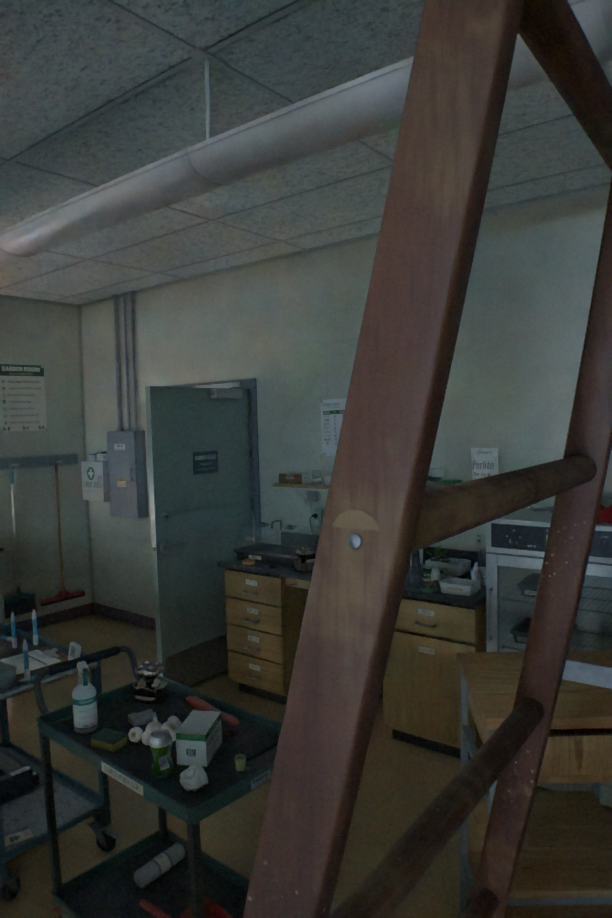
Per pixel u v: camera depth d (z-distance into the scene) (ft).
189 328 16.925
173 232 12.825
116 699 7.521
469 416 12.313
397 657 11.227
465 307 12.224
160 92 7.276
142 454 18.245
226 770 5.899
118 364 18.706
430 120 0.963
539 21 1.120
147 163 9.310
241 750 6.203
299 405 14.828
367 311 1.021
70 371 19.708
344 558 1.033
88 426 19.995
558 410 11.278
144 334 18.069
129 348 18.518
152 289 17.752
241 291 15.719
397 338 0.988
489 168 0.957
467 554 12.424
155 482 13.472
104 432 19.495
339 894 7.759
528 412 11.610
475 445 12.274
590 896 5.566
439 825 1.715
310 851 1.055
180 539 14.025
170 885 7.152
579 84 1.348
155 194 6.953
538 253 11.312
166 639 13.732
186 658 14.176
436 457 12.792
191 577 14.284
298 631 13.241
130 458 18.186
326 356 14.281
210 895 6.983
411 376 0.972
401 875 1.529
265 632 13.163
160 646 13.633
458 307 0.971
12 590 18.286
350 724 1.018
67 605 19.694
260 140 5.827
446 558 12.006
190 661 14.269
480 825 6.627
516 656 6.972
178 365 17.270
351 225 12.681
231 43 6.354
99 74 6.819
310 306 14.467
